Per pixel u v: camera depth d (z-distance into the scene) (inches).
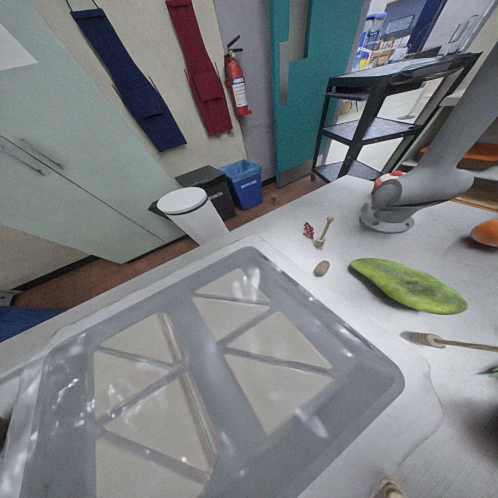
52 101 25.00
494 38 32.79
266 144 66.68
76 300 54.25
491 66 6.14
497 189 45.89
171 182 44.21
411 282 8.40
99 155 32.51
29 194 31.62
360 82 38.52
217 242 15.79
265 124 59.93
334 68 50.10
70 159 30.84
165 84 39.31
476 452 5.93
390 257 11.71
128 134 32.34
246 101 47.61
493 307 8.74
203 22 35.19
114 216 43.32
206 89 42.10
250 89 49.10
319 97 54.80
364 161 85.60
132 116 40.59
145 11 30.77
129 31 31.50
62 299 55.56
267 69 47.46
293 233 14.92
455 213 13.41
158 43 34.28
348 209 15.89
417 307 8.17
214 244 15.67
